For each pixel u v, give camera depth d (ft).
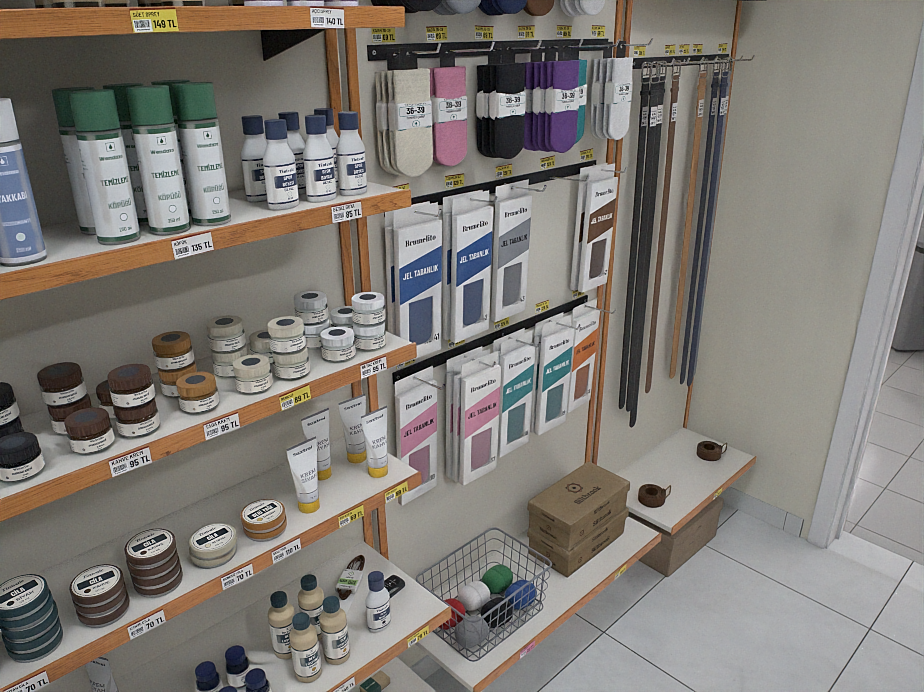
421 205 4.884
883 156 6.825
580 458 7.580
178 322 4.006
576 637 7.293
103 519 4.024
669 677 6.818
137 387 3.265
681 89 6.892
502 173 5.487
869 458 10.221
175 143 3.084
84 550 3.995
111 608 3.488
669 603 7.708
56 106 2.983
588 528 6.604
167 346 3.586
